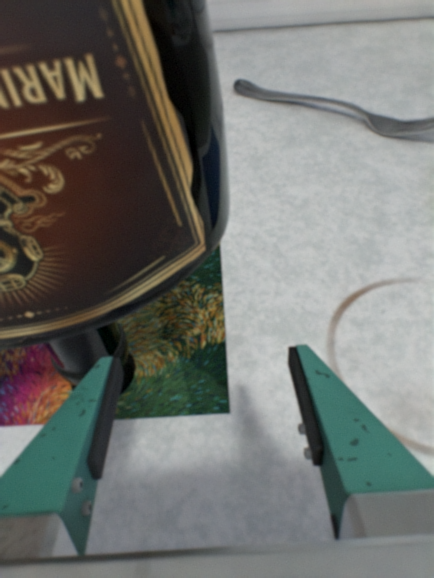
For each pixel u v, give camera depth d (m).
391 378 0.205
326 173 0.315
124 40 0.072
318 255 0.262
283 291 0.245
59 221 0.096
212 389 0.208
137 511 0.176
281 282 0.250
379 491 0.073
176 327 0.234
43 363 0.226
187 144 0.092
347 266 0.254
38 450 0.087
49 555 0.067
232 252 0.269
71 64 0.072
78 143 0.083
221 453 0.188
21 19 0.066
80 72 0.074
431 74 0.402
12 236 0.096
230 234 0.280
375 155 0.325
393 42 0.456
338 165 0.320
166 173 0.093
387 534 0.065
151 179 0.093
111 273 0.111
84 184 0.090
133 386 0.213
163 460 0.188
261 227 0.282
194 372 0.215
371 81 0.403
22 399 0.213
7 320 0.117
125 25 0.071
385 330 0.223
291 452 0.186
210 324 0.234
